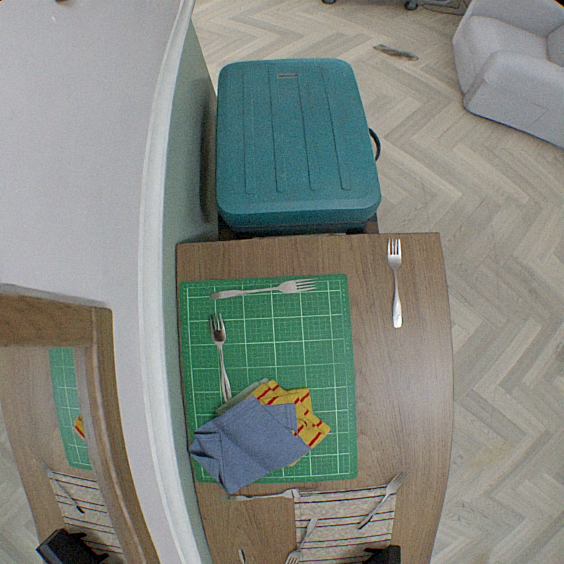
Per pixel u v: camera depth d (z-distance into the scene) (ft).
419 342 2.266
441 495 2.089
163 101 1.995
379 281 2.330
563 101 3.711
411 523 2.059
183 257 2.390
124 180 1.622
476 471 4.487
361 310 2.307
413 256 2.347
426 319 2.286
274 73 2.860
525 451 4.484
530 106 4.191
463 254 4.984
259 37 5.719
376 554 1.994
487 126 5.299
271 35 5.722
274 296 2.326
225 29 5.801
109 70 1.293
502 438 4.553
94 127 1.275
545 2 3.686
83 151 1.215
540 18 3.959
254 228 2.999
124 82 1.486
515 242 4.987
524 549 4.137
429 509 2.074
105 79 1.279
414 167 5.197
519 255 4.956
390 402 2.216
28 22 0.695
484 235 5.016
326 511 2.096
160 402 1.747
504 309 4.848
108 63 1.263
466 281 4.927
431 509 2.072
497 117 4.889
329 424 2.198
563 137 4.601
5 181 0.781
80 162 1.203
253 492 2.147
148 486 1.493
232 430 2.109
